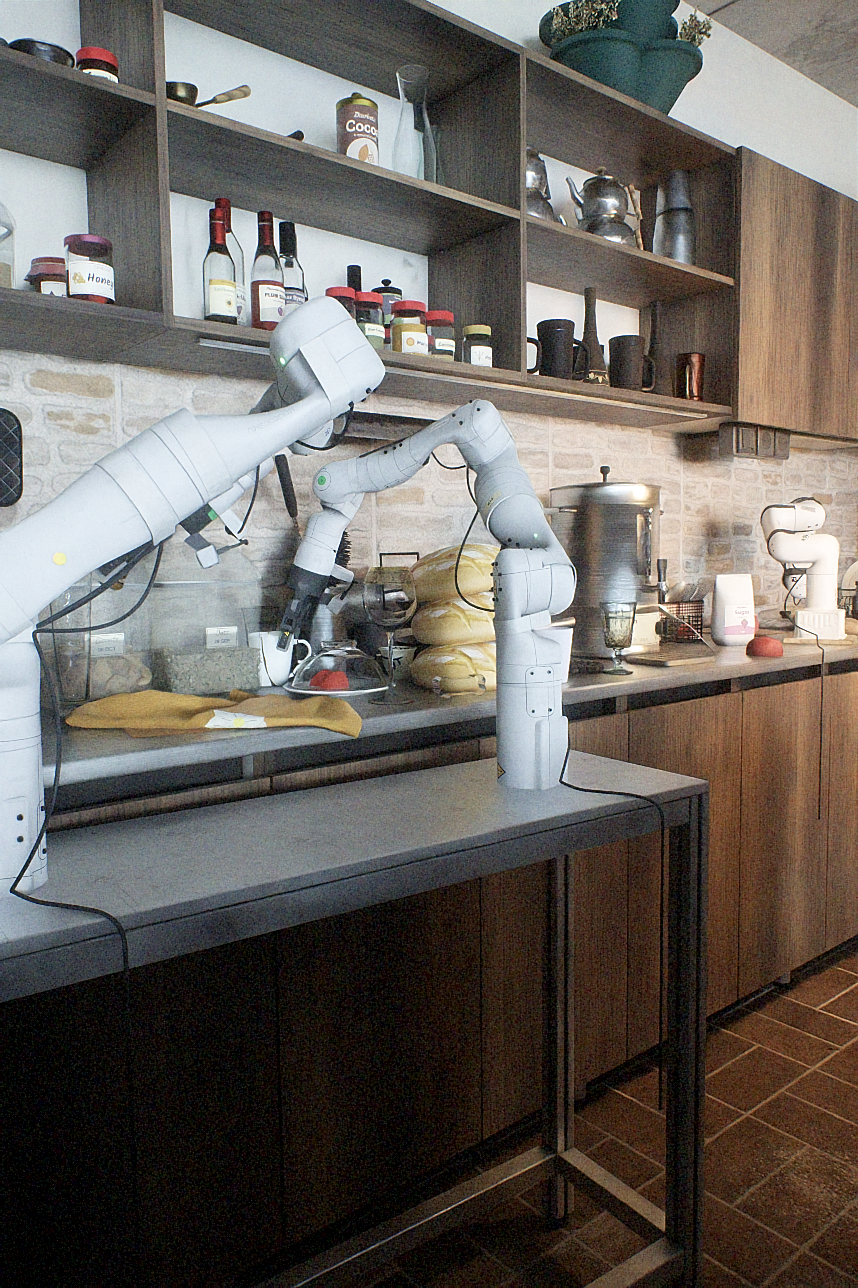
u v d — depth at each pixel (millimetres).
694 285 2489
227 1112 1350
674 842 1335
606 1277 1312
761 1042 2206
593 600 2202
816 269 2719
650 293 2560
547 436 2534
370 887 1008
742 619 2497
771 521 2669
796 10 2869
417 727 1510
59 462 1727
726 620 2496
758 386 2562
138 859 1008
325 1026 1451
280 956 1392
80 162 1678
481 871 1097
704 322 2569
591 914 1846
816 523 2716
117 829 1122
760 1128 1875
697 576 3020
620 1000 1920
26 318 1447
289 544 2042
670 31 2326
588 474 2655
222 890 910
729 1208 1647
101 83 1419
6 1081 1150
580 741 1795
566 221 2518
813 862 2400
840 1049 2170
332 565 1806
